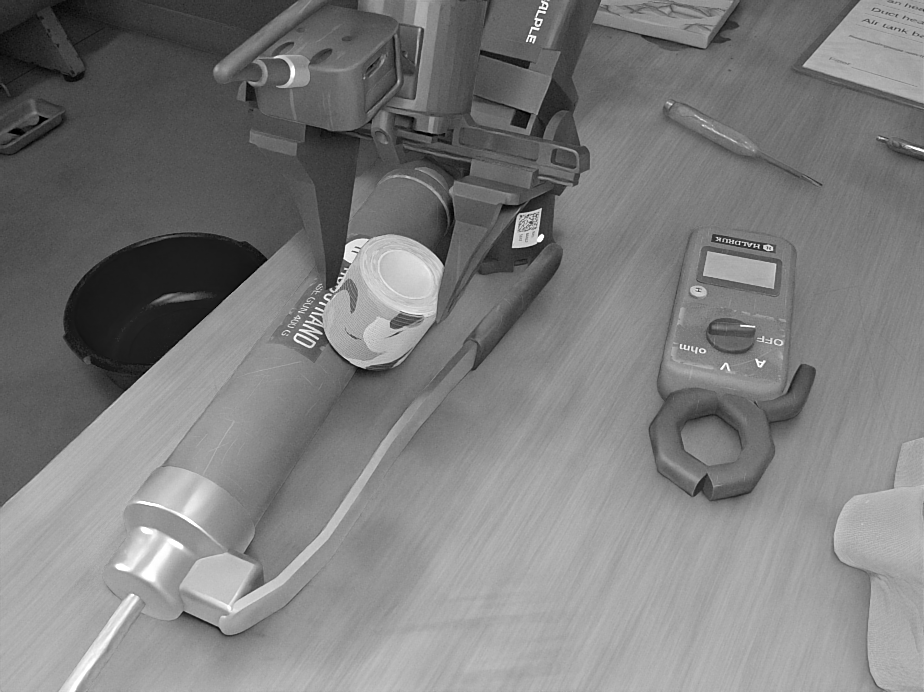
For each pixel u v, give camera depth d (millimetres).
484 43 514
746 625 424
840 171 678
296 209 2136
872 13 849
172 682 408
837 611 429
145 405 523
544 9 512
